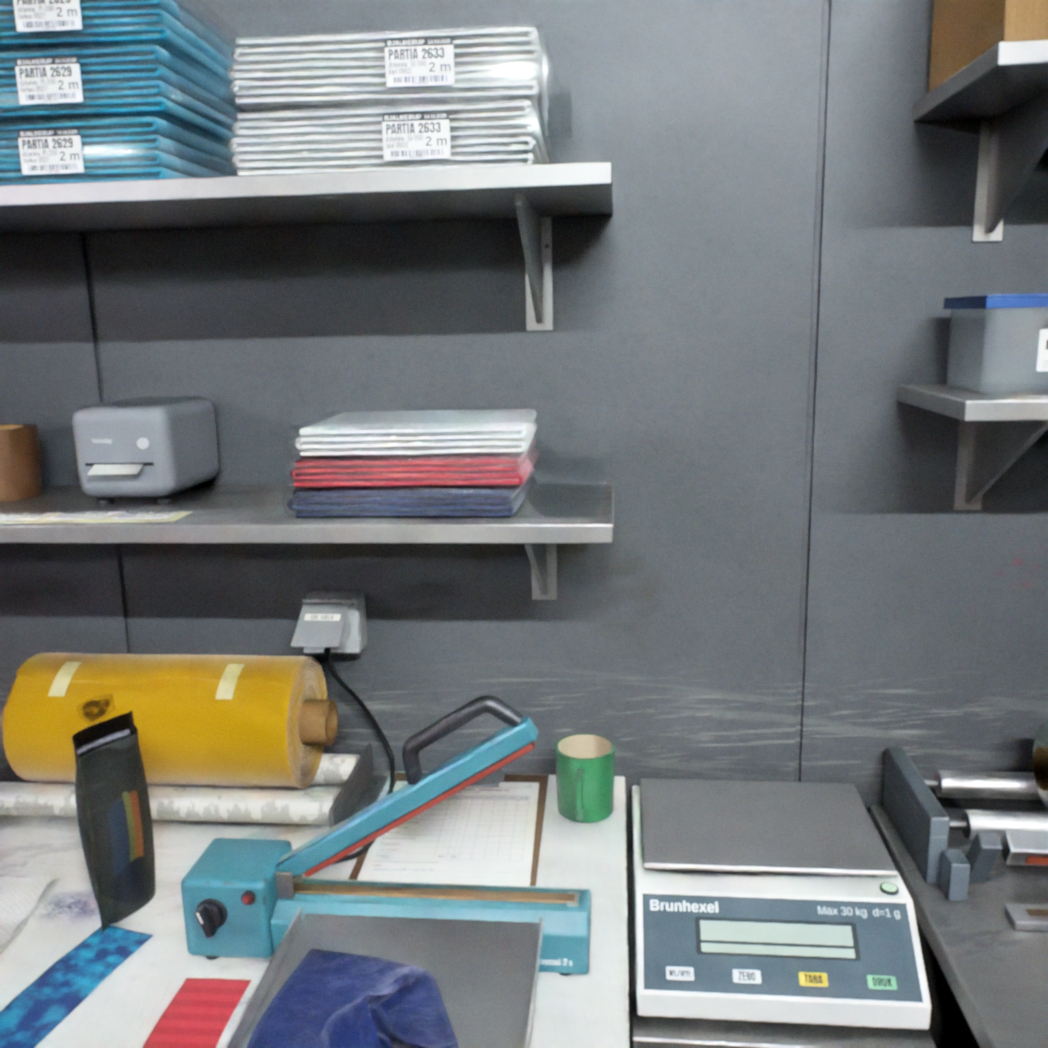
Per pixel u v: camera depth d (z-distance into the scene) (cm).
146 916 111.2
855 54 120.4
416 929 97.4
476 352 132.5
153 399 130.8
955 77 105.7
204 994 97.9
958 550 131.7
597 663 140.0
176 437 123.9
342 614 134.4
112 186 102.8
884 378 128.0
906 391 123.9
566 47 123.4
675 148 124.7
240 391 136.9
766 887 114.6
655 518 134.8
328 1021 82.5
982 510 130.3
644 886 115.4
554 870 118.6
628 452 133.3
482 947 94.4
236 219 122.6
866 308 126.4
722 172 124.7
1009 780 129.6
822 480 131.5
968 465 128.5
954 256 124.1
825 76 121.8
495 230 128.9
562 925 99.0
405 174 99.6
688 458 132.7
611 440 133.2
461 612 140.4
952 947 107.3
